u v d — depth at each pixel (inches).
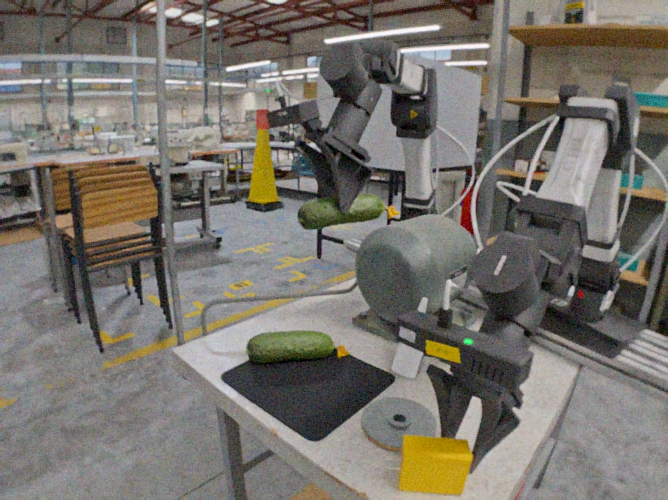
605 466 50.52
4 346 74.57
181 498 45.92
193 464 51.55
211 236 143.73
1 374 65.42
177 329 27.22
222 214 197.88
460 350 13.20
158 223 79.94
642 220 76.67
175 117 636.38
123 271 102.45
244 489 31.86
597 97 77.51
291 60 592.04
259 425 20.36
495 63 90.80
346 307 33.91
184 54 617.40
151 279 114.61
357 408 21.44
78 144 201.88
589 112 17.71
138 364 73.52
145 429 57.15
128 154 179.41
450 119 116.73
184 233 163.09
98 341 75.38
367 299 27.85
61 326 85.02
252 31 574.30
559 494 46.74
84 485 45.58
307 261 133.96
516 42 86.16
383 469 17.51
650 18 57.17
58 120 498.61
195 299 102.83
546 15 74.23
